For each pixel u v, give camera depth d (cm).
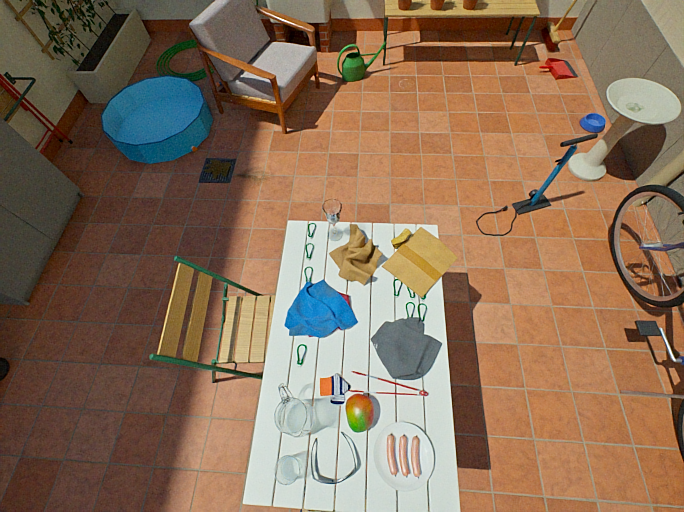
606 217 241.6
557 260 227.5
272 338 136.8
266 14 276.7
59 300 227.4
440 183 261.0
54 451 185.7
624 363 195.9
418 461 113.2
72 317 221.5
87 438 188.0
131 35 334.2
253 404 193.0
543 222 241.7
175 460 181.6
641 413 183.7
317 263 151.7
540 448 178.0
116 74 316.3
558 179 258.6
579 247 231.4
